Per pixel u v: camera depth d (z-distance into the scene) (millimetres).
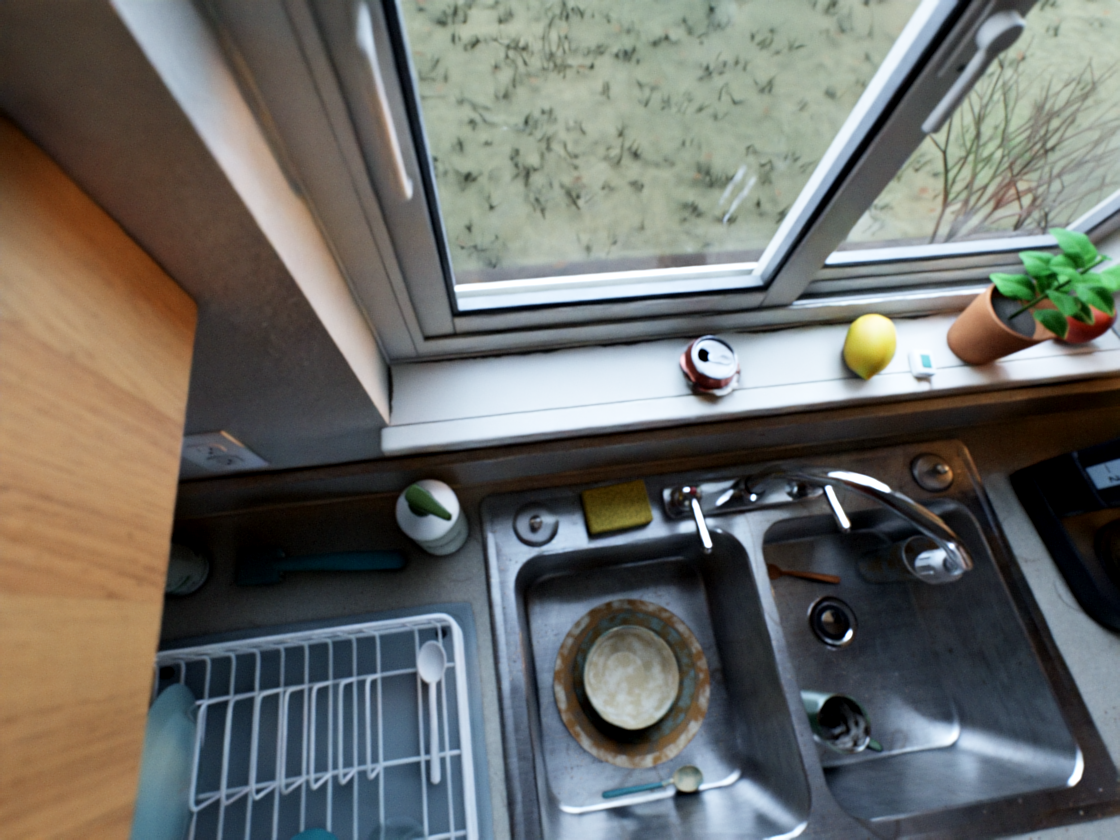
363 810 636
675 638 880
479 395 624
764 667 754
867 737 773
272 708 670
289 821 628
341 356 453
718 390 622
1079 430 887
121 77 224
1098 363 690
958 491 832
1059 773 711
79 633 235
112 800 244
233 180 279
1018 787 700
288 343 423
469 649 708
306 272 378
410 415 610
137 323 296
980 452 862
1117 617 738
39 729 213
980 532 811
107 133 246
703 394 642
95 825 234
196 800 570
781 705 718
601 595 920
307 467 694
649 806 790
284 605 718
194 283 344
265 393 494
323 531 758
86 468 249
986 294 621
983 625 819
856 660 903
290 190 364
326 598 725
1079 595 770
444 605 727
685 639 882
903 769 796
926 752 847
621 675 860
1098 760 702
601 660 858
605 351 655
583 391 633
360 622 713
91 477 251
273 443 605
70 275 254
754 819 705
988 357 652
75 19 204
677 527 786
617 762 809
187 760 549
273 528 755
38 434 226
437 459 703
